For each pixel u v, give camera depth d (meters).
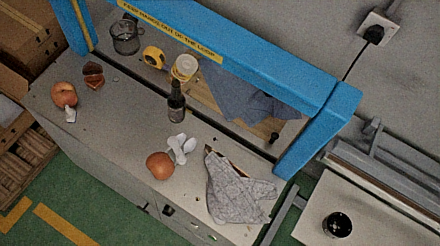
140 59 1.296
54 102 1.161
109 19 1.378
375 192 1.110
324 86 0.759
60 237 1.763
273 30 1.247
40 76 1.928
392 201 1.095
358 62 1.148
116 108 1.221
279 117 1.234
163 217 1.529
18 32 1.786
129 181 1.262
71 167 1.915
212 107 1.245
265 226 1.857
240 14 1.277
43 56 1.932
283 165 1.062
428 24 0.910
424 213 1.060
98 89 1.244
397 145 1.162
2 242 1.732
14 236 1.748
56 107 1.206
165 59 1.281
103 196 1.862
